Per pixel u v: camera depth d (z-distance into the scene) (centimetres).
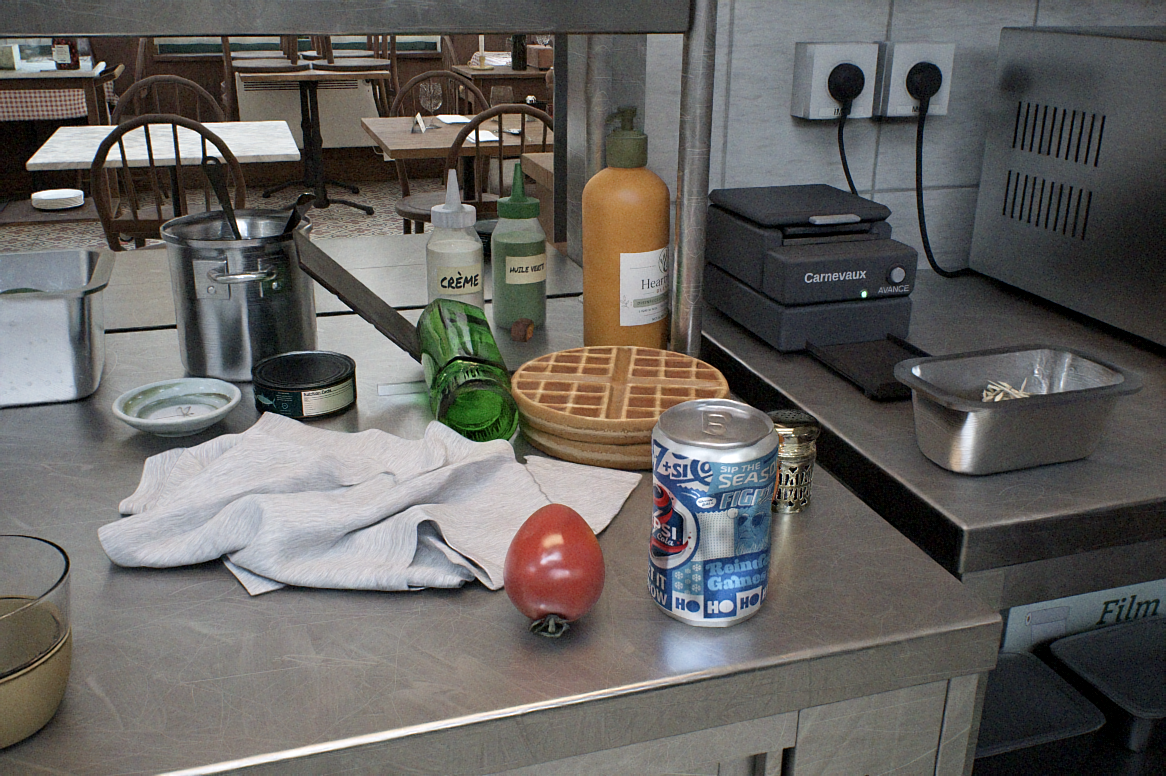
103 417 89.7
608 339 100.8
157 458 77.8
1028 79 118.5
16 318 88.1
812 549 70.6
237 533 67.2
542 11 82.9
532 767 57.9
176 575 66.8
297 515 66.4
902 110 126.4
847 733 64.2
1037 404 77.2
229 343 95.4
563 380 88.8
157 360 102.6
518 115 390.5
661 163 124.3
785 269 102.2
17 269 99.2
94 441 85.2
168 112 629.5
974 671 64.3
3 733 51.0
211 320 94.8
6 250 505.2
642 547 70.6
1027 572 81.9
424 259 137.6
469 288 106.9
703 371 90.3
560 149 143.2
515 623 62.3
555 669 58.3
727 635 61.4
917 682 63.1
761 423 61.6
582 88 127.9
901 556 69.9
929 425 81.9
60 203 483.2
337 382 89.6
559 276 130.8
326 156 664.8
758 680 59.3
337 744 52.8
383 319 96.1
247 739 52.8
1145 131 104.2
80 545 70.0
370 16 79.3
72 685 56.5
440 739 54.2
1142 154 104.8
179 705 55.1
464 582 66.1
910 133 132.8
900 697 64.5
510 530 71.3
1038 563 81.9
